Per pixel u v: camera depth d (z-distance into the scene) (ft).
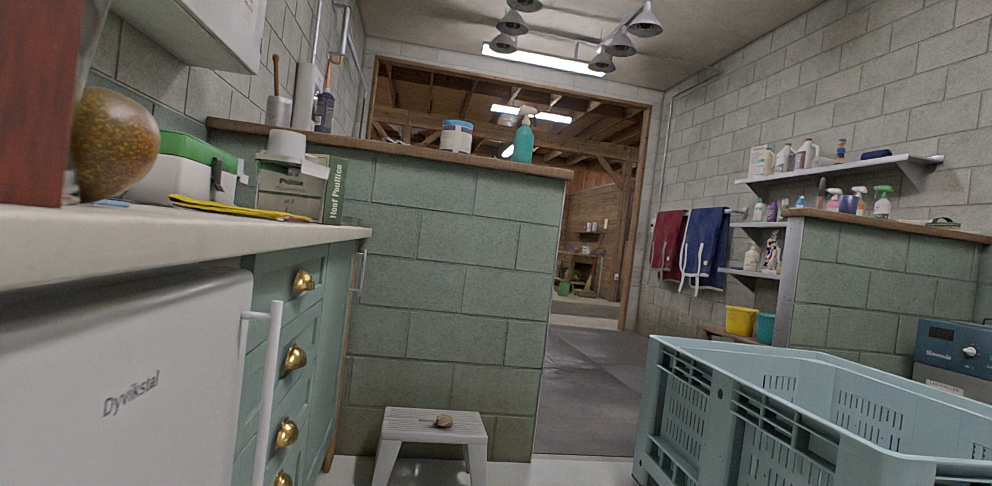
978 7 8.959
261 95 8.044
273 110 6.407
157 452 1.377
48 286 1.193
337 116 15.074
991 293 8.260
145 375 1.262
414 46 19.062
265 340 2.584
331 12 12.457
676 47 16.487
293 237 2.298
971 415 5.010
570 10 14.851
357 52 17.393
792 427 4.175
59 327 0.933
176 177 2.877
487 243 6.947
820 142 12.272
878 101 10.788
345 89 15.897
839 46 12.029
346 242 5.248
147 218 1.033
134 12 4.085
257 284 2.304
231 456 2.036
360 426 6.737
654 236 18.734
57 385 0.937
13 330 0.836
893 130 10.360
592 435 8.530
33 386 0.875
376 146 6.490
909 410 5.671
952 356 7.245
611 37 14.791
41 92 0.835
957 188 8.979
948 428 5.219
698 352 6.915
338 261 4.829
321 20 11.508
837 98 11.900
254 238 1.733
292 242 2.291
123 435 1.191
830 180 11.773
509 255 7.008
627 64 18.508
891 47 10.617
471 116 33.772
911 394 5.671
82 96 1.216
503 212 6.970
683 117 19.094
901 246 8.168
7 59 0.796
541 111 26.173
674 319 18.079
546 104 26.213
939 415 5.328
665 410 6.487
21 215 0.697
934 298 8.342
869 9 11.291
